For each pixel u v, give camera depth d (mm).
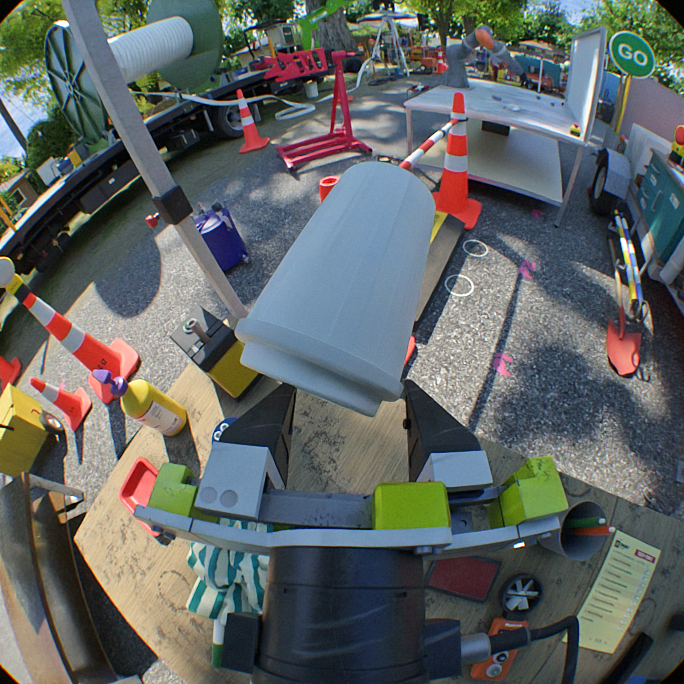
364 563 66
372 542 69
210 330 453
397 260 134
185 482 104
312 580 63
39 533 897
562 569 286
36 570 570
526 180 1762
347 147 2654
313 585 62
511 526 80
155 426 469
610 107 3264
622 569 241
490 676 197
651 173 962
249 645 55
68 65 1548
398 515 76
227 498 88
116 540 405
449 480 93
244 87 3572
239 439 117
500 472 400
